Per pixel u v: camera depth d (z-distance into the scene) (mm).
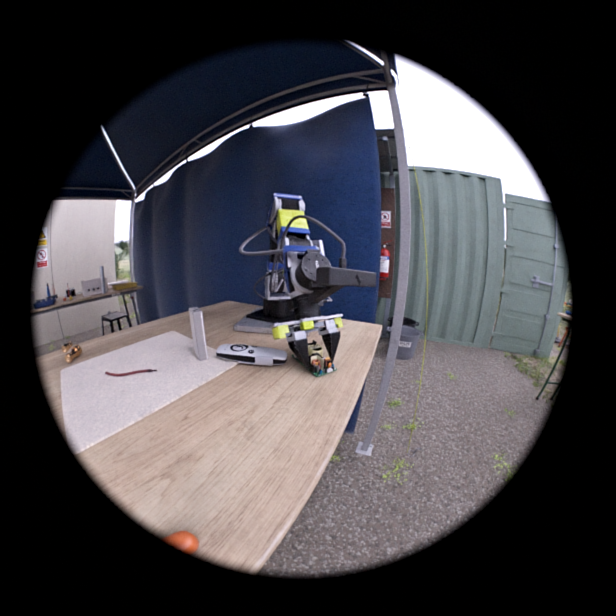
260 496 139
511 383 1230
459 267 2108
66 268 1714
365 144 624
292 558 359
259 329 581
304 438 224
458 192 1860
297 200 505
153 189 1451
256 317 646
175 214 1289
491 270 1875
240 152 910
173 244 1360
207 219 1089
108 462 118
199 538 81
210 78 585
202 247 1157
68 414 145
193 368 361
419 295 2456
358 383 347
